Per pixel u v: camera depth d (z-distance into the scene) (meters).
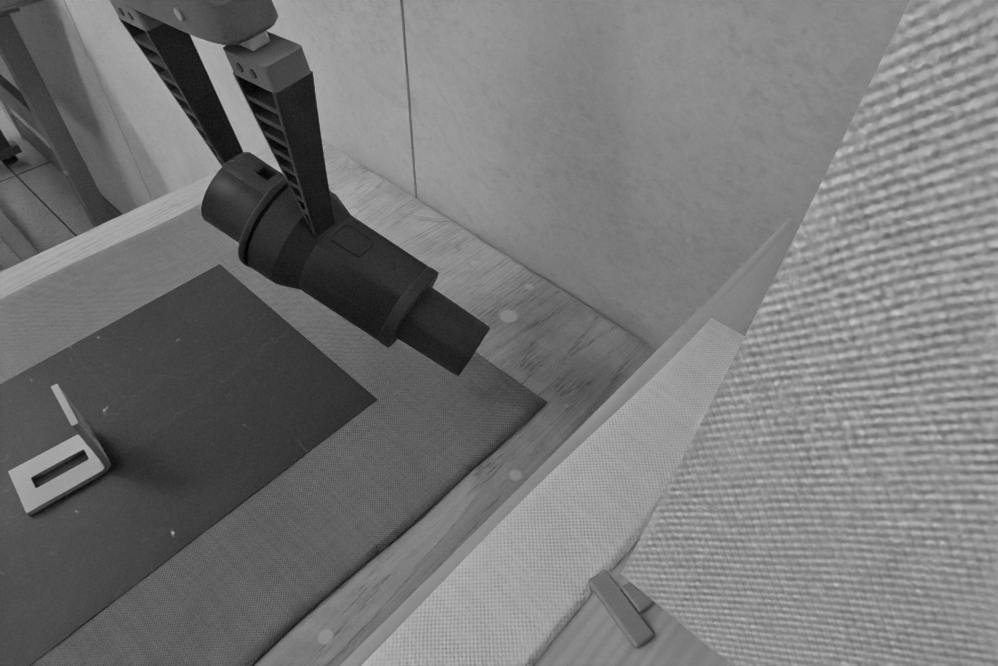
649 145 0.453
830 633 0.098
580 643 0.210
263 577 0.398
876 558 0.086
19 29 1.437
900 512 0.080
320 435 0.467
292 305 0.552
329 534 0.418
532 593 0.218
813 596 0.097
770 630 0.106
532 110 0.511
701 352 0.292
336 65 0.662
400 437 0.468
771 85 0.372
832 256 0.071
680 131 0.430
